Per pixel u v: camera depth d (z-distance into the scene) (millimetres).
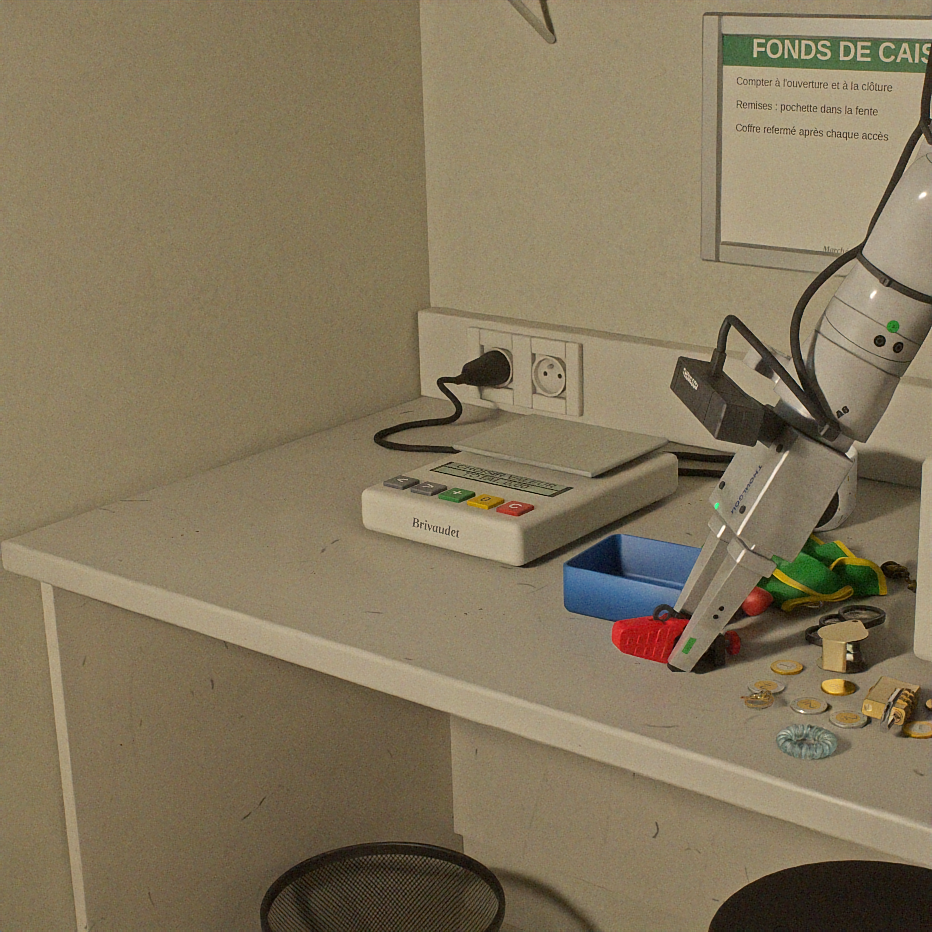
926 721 1237
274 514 1694
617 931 2140
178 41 1722
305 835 2026
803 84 1706
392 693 1370
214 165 1784
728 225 1795
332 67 1889
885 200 1270
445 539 1565
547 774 2122
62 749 1738
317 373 1949
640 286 1888
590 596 1422
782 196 1749
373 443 1906
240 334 1850
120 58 1671
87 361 1700
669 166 1829
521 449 1671
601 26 1838
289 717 1972
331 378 1968
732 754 1198
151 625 1789
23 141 1603
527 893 2219
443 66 1979
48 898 1774
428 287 2070
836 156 1703
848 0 1663
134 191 1710
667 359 1853
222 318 1827
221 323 1827
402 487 1608
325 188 1911
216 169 1787
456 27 1955
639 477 1644
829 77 1687
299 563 1567
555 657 1358
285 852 2004
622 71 1836
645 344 1869
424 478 1639
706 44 1753
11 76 1582
